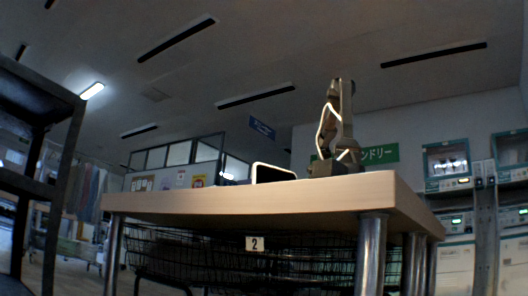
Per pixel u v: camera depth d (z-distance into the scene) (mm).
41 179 7568
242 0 2660
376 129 4227
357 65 3413
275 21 2897
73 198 3544
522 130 2588
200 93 4348
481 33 2514
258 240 995
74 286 2361
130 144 6701
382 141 4118
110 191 9503
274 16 2832
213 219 1249
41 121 1379
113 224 1570
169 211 1236
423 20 2569
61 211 1021
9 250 3002
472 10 2276
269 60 3511
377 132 4204
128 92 4441
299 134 4965
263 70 3709
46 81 1015
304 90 4048
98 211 3746
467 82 3339
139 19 2931
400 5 2459
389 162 3956
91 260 3487
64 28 3000
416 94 3796
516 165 2543
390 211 802
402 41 2909
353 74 3588
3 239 3844
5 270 1861
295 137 4991
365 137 4289
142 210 1352
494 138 2785
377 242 791
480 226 2918
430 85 3553
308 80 3819
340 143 1126
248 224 1287
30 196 1297
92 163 8792
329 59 3377
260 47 3301
